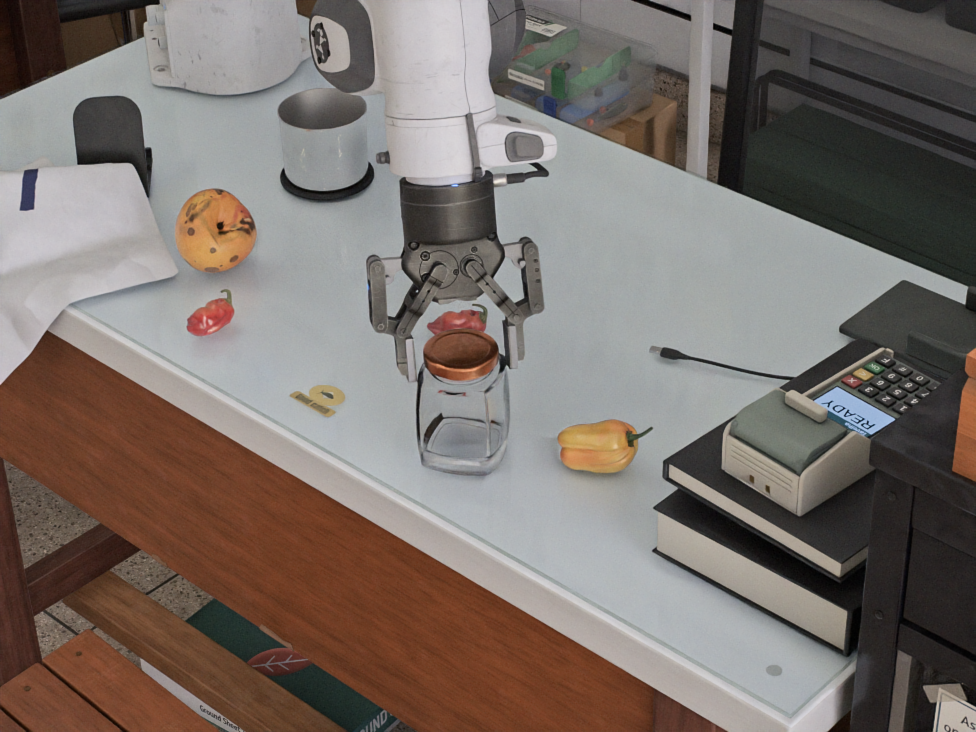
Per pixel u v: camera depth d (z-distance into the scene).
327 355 1.900
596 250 2.036
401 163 1.647
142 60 2.396
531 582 1.643
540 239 2.055
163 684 2.611
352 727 2.502
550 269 2.010
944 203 2.184
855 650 1.553
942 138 2.157
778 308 1.945
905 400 1.625
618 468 1.722
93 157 2.108
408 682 1.873
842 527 1.543
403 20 1.606
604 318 1.938
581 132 2.232
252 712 2.373
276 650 2.615
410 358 1.705
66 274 1.997
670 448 1.774
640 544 1.671
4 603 2.444
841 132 2.242
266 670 2.586
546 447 1.779
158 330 1.940
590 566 1.651
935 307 1.908
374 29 1.643
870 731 1.520
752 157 2.339
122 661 2.021
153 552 2.104
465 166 1.637
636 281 1.989
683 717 1.590
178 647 2.464
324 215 2.103
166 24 2.294
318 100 2.151
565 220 2.084
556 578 1.640
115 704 1.973
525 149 1.653
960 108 2.129
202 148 2.223
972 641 1.414
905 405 1.620
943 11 2.102
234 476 1.926
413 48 1.609
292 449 1.801
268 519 1.918
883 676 1.484
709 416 1.810
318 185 2.112
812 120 2.263
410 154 1.638
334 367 1.884
